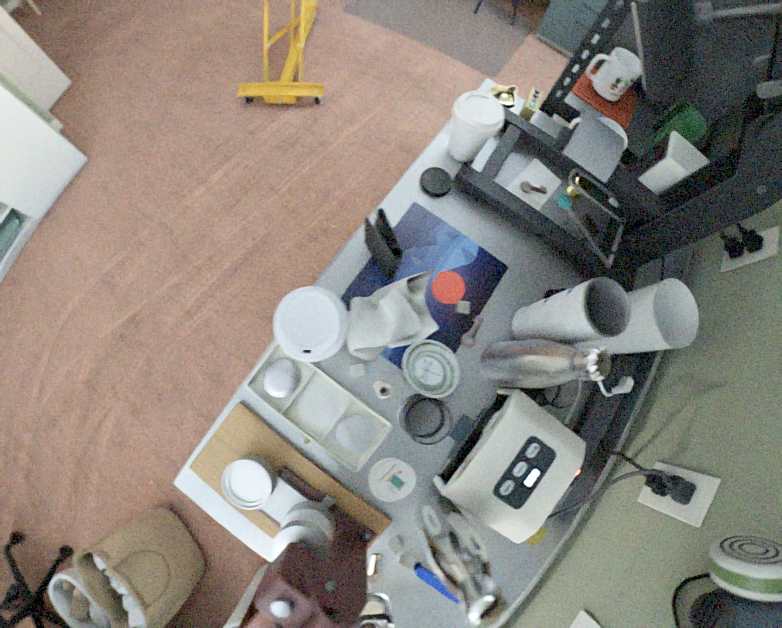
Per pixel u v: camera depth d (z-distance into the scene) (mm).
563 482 403
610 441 470
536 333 454
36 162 1259
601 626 280
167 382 1355
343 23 1805
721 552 175
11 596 799
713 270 469
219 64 1726
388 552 461
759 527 200
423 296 510
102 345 1379
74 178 1567
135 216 1513
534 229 540
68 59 1801
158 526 1076
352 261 554
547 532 458
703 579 218
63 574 775
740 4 326
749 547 166
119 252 1474
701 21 193
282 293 1442
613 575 322
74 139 1627
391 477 484
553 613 355
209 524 1233
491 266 554
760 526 200
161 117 1643
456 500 414
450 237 563
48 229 1501
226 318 1416
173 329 1402
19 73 1352
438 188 573
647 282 557
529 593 422
